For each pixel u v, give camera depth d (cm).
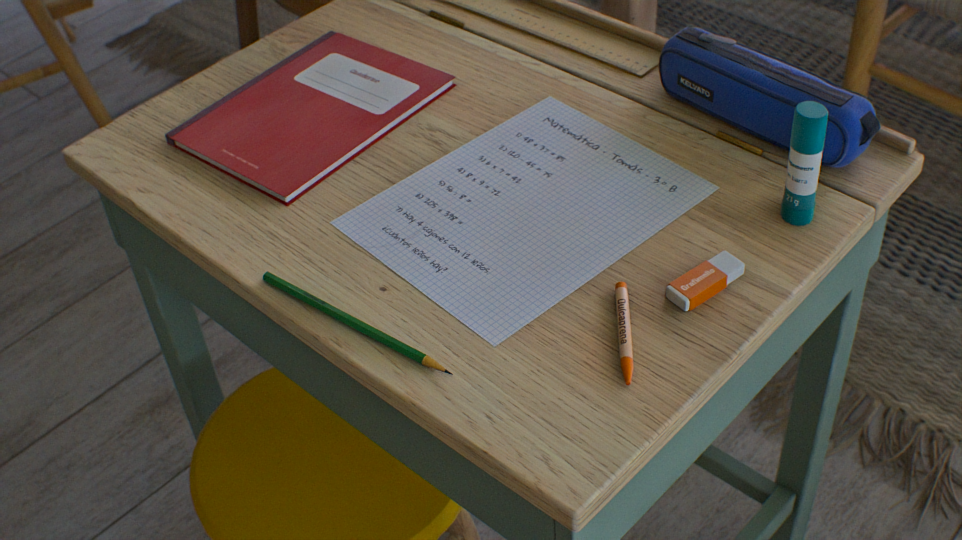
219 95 100.2
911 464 133.8
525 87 97.9
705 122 92.4
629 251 80.6
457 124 94.1
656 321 75.1
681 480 135.5
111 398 151.1
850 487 132.7
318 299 77.6
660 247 80.8
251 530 93.3
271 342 87.0
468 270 80.0
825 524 128.9
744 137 90.5
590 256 80.4
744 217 82.8
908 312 153.8
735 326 74.3
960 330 150.5
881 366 146.4
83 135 202.4
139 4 241.4
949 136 185.3
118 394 151.6
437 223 84.2
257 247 83.4
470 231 83.3
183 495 137.7
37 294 168.6
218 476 98.0
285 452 99.9
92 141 96.0
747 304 75.8
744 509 131.5
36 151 199.3
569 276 78.9
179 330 108.4
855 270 90.9
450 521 94.3
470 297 77.9
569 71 99.9
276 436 101.3
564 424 68.8
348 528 93.1
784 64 89.0
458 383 71.9
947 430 137.3
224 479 97.7
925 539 125.9
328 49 103.2
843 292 90.9
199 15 233.5
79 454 143.5
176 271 94.3
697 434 77.8
